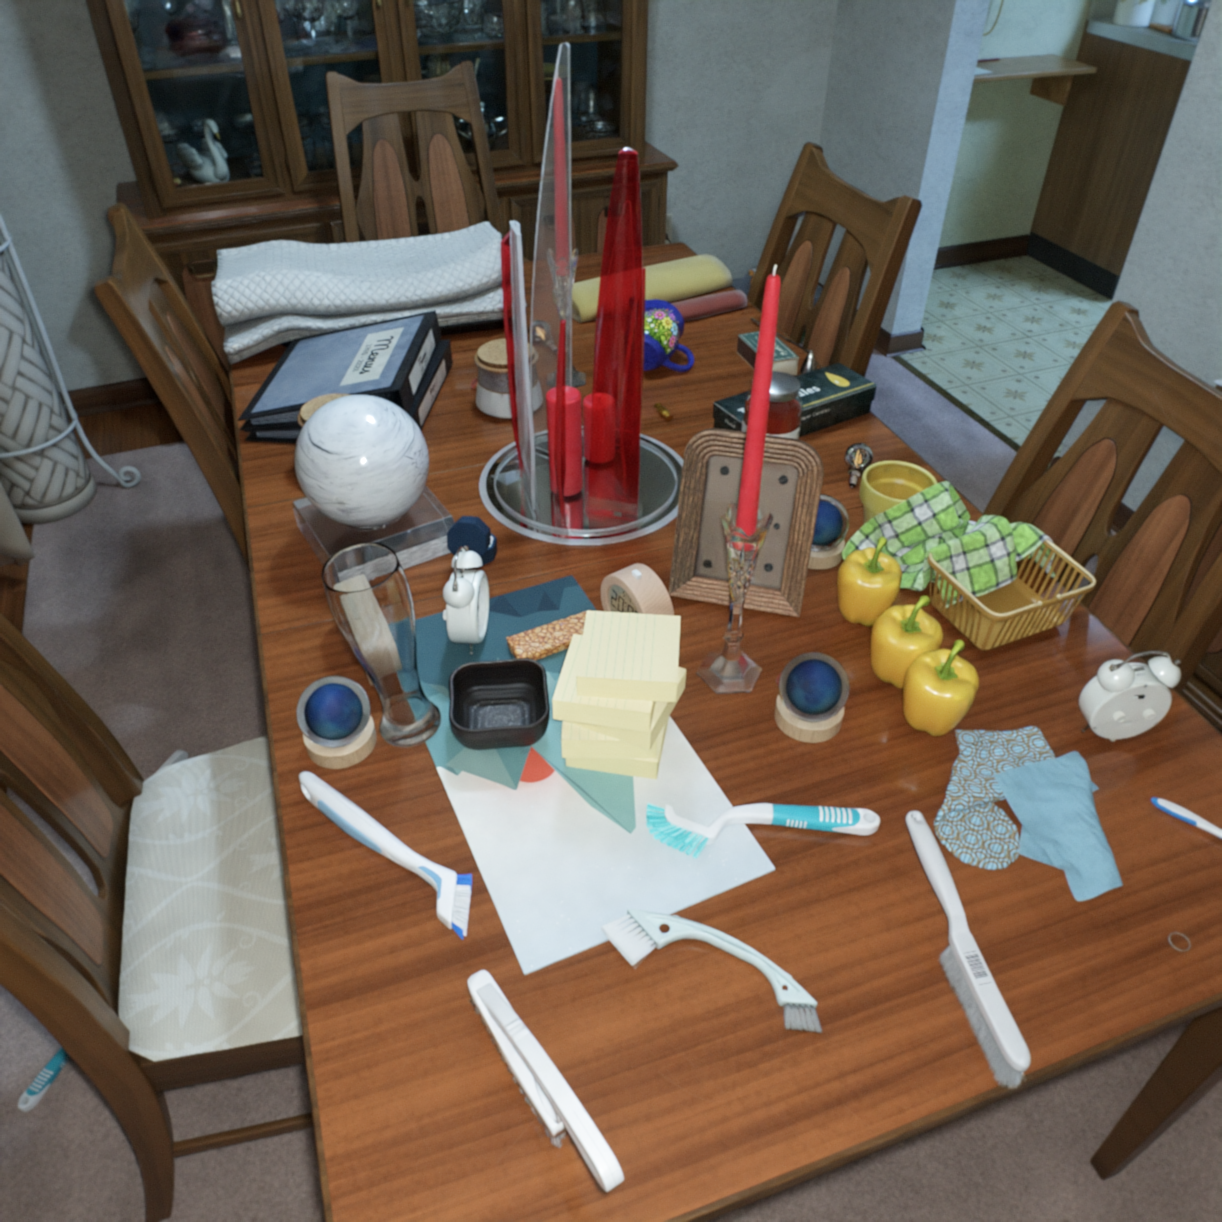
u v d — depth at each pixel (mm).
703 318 1975
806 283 1902
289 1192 1412
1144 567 1278
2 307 2349
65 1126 1477
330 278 1797
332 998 878
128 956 1190
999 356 3472
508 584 1327
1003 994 882
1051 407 1401
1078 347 3534
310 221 2684
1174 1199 1404
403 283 1826
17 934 954
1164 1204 1399
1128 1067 1554
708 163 3448
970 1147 1463
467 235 2026
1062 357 3471
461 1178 764
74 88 2627
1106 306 3815
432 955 911
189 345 1693
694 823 1002
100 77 2634
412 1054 839
